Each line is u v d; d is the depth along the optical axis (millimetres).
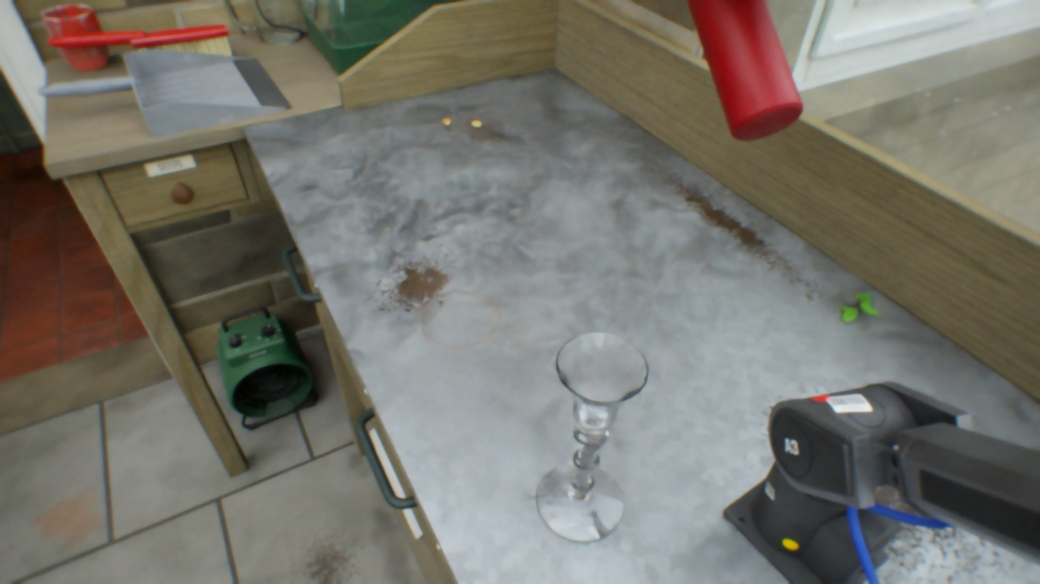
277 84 1104
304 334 1859
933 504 324
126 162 939
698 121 892
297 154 923
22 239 2166
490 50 1098
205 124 976
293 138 959
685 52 889
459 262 743
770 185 813
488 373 615
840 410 398
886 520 421
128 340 1823
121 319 1886
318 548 1372
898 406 402
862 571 443
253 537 1388
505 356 632
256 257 1639
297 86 1099
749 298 707
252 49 1221
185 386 1266
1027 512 273
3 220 2246
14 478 1482
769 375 621
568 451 550
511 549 482
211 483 1485
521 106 1061
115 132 960
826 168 731
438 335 652
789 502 445
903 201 661
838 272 746
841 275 742
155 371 1734
